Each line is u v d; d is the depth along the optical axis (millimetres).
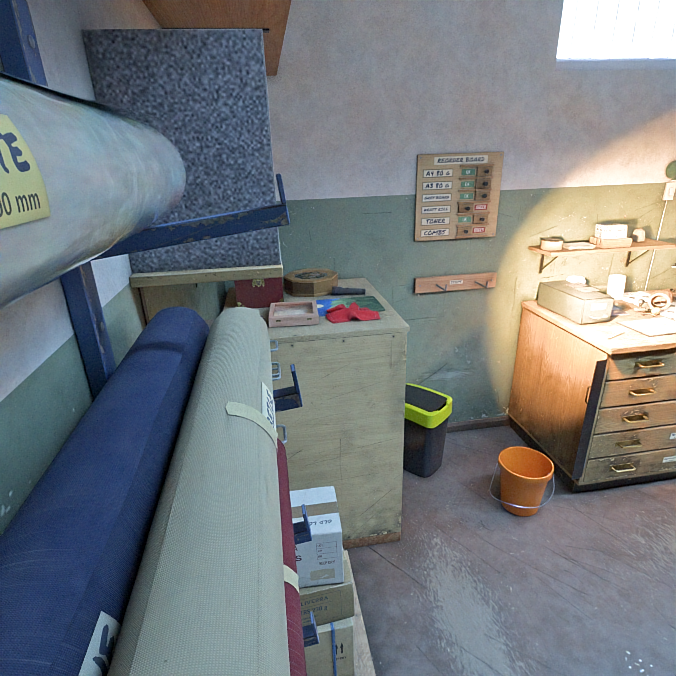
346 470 1944
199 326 716
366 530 2094
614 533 2154
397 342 1750
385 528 2108
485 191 2402
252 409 437
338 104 2153
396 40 2091
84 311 536
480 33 2136
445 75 2180
